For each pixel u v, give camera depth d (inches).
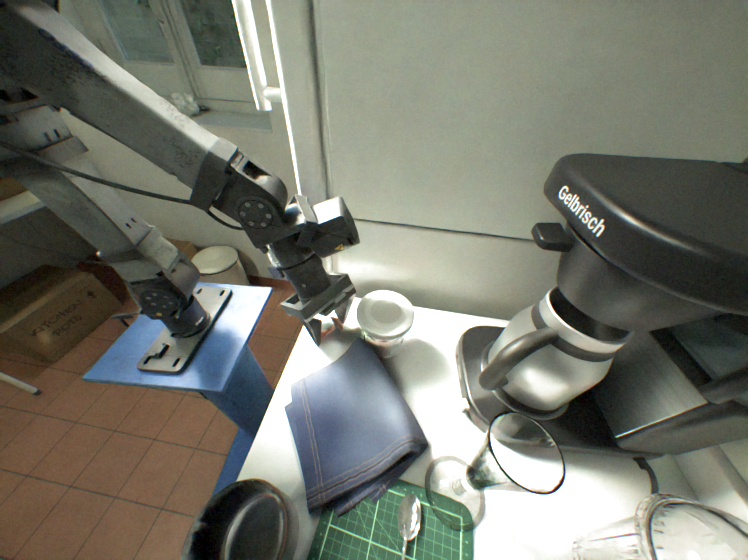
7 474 40.03
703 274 5.68
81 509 37.48
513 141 13.19
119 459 41.93
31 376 51.08
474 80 11.78
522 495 12.62
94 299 58.14
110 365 16.24
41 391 48.81
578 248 8.71
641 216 6.43
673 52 10.19
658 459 13.95
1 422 45.11
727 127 11.46
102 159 51.98
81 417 46.15
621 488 12.97
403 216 17.23
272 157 45.81
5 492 38.50
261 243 12.61
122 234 12.22
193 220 59.38
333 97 13.16
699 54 10.11
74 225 11.34
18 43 7.31
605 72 10.89
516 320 13.47
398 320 15.57
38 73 7.82
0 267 57.02
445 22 10.65
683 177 8.42
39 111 9.42
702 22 9.56
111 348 17.09
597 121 12.07
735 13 9.29
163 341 17.18
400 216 17.27
